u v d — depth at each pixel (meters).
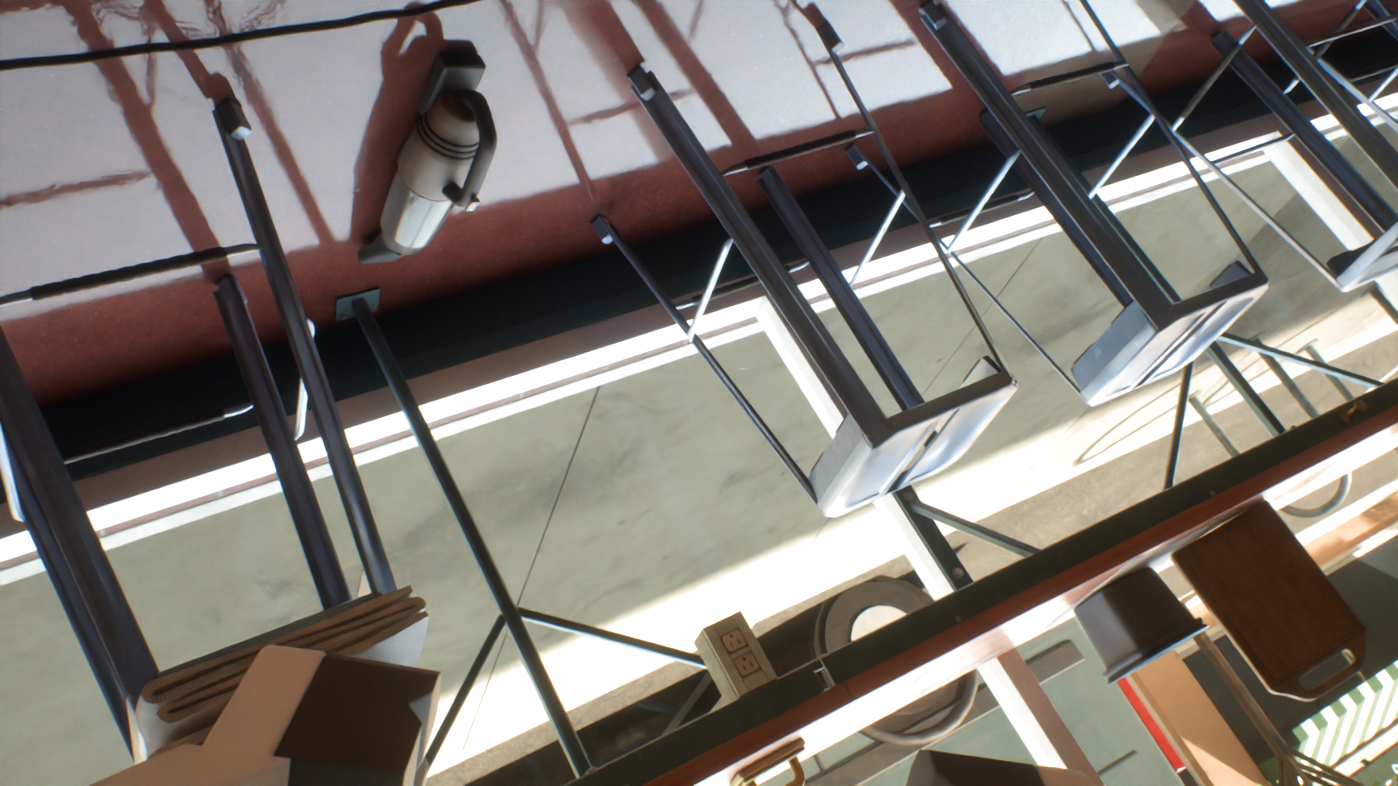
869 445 2.051
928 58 2.714
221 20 1.716
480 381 2.466
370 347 2.426
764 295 2.772
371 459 2.607
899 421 2.044
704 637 1.966
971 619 2.040
